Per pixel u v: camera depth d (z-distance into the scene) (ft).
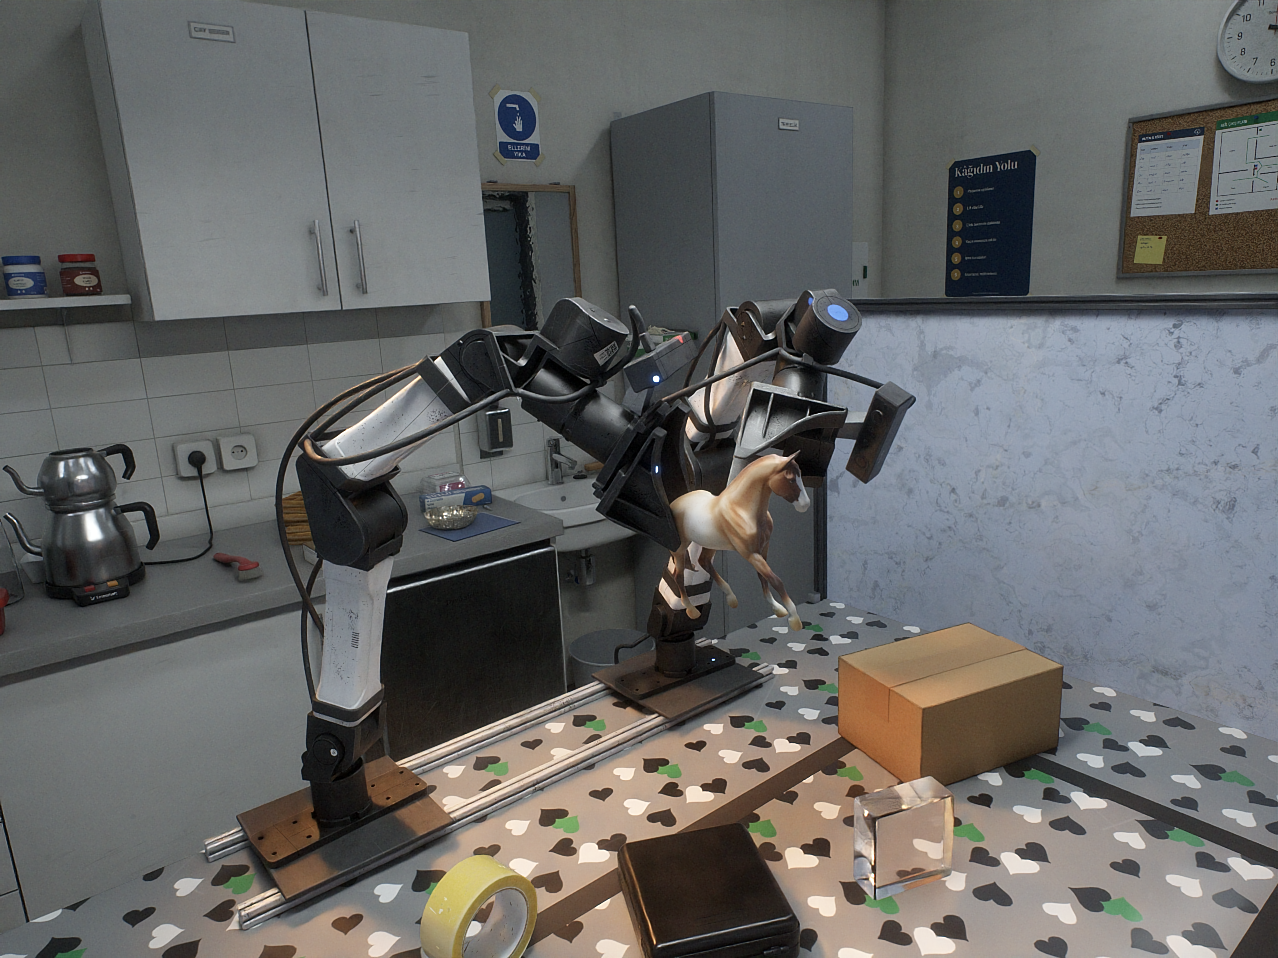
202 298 6.091
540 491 8.901
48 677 5.181
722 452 3.805
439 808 3.418
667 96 9.555
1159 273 9.319
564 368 2.725
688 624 4.255
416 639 6.479
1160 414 3.869
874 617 5.284
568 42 8.719
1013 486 4.477
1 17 6.028
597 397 2.678
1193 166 8.905
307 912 3.001
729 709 4.255
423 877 3.150
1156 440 3.902
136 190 5.754
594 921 2.892
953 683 3.588
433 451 8.470
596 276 9.346
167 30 5.724
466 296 7.304
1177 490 3.871
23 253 6.302
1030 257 10.476
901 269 11.971
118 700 5.430
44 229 6.356
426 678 6.579
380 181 6.722
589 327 2.571
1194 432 3.776
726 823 3.372
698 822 3.387
